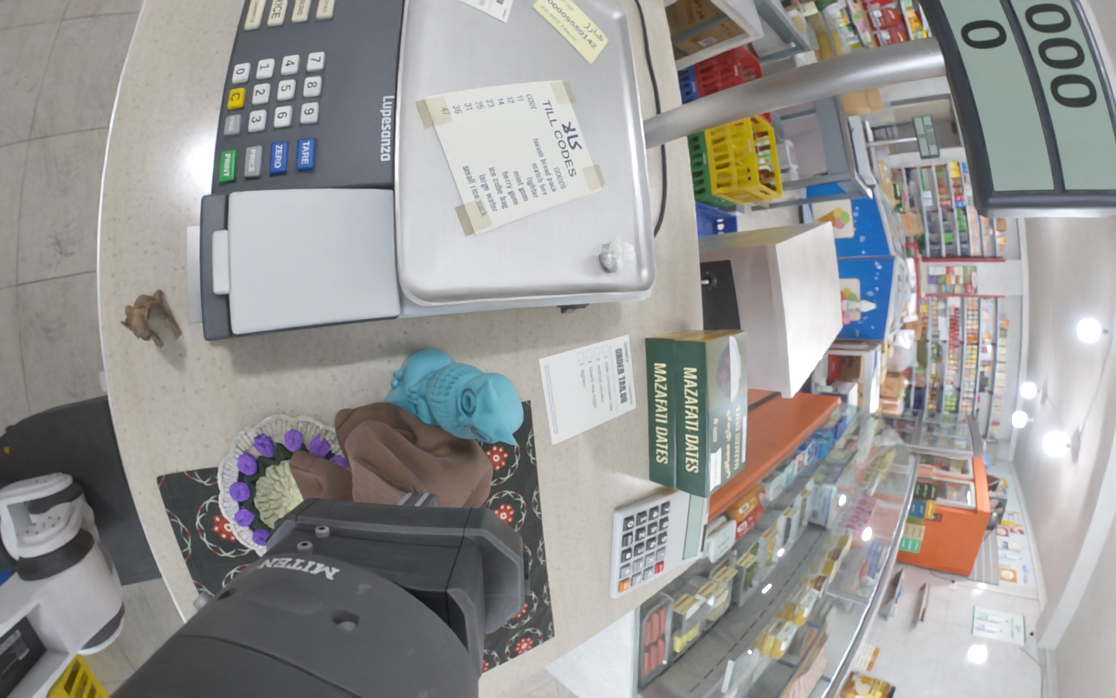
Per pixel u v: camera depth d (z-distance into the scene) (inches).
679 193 21.12
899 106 209.26
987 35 4.20
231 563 8.63
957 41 4.87
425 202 9.10
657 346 18.99
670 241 20.67
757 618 45.47
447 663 3.26
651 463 20.18
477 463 11.48
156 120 6.52
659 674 38.94
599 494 18.24
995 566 94.14
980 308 181.02
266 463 9.48
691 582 38.79
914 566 117.52
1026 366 155.60
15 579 6.12
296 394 10.24
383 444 10.53
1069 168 3.68
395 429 11.59
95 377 23.17
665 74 20.32
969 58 4.81
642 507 19.42
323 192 8.00
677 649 40.52
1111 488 41.64
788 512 51.36
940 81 172.32
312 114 7.98
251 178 7.73
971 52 4.71
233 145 7.41
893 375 192.48
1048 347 115.20
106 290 6.30
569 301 13.01
